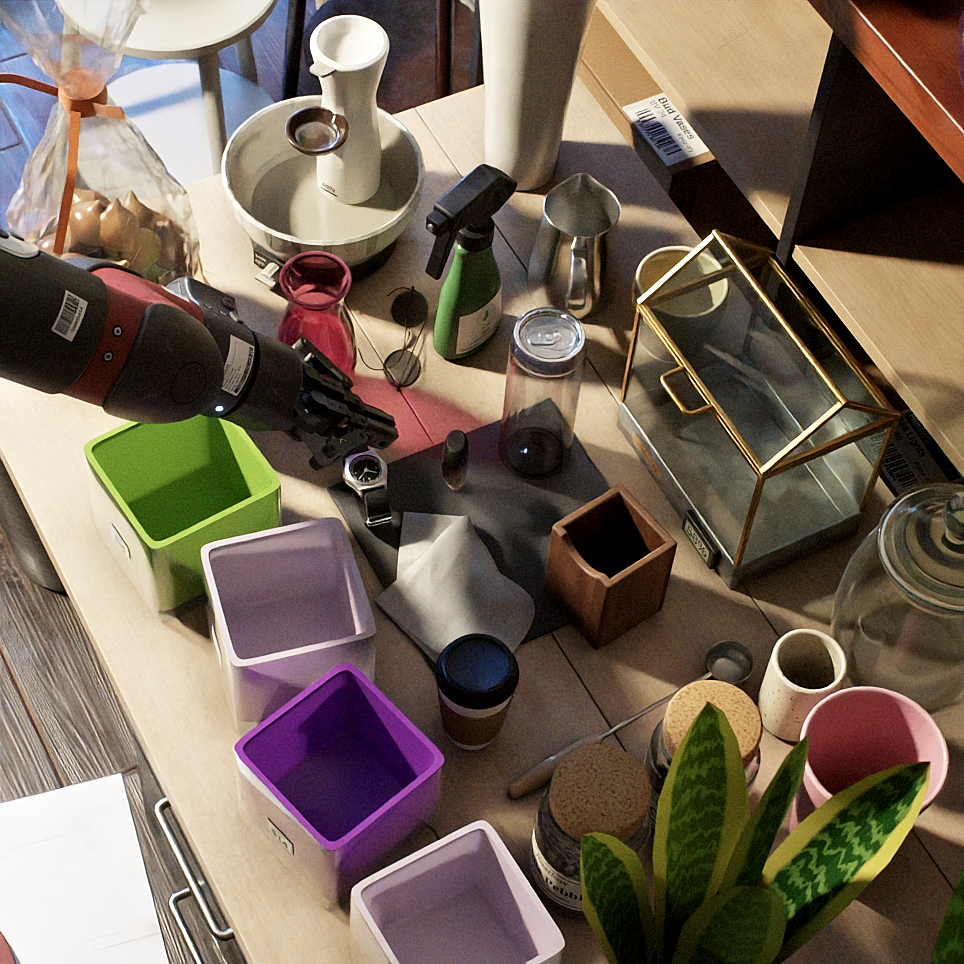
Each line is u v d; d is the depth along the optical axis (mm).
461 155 2137
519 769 1752
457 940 1649
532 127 2034
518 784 1729
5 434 1911
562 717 1782
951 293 2006
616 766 1594
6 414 1924
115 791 1819
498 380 1979
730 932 1246
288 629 1798
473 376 1980
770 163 2087
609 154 2150
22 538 2594
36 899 1760
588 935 1673
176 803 1716
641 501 1911
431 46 2930
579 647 1821
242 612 1805
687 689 1635
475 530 1879
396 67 2903
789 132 2113
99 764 2563
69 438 1913
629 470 1930
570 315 1800
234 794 1724
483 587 1823
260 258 2023
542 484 1911
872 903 1703
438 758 1629
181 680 1780
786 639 1739
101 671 2635
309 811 1704
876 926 1692
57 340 1405
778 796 1264
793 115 2126
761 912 1201
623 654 1820
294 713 1657
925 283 2011
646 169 2141
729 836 1361
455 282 1914
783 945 1423
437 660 1695
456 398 1964
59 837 1792
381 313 2016
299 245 1947
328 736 1736
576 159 2143
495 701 1674
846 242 2035
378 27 1923
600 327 2022
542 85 1982
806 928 1394
